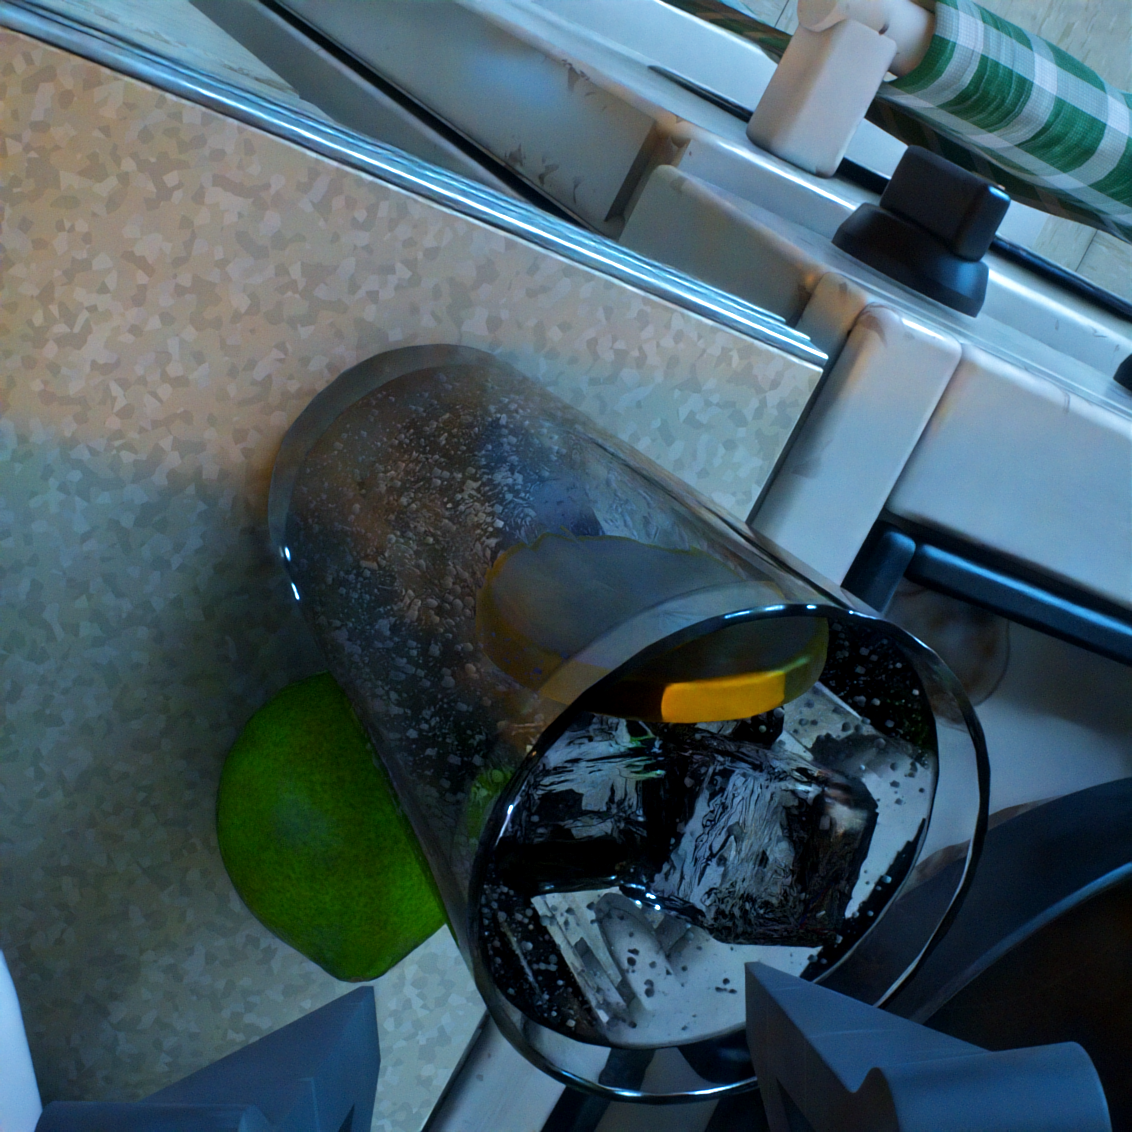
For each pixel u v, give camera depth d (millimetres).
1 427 439
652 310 481
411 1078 540
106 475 451
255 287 447
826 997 264
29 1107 272
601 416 487
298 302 451
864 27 670
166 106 425
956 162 851
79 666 465
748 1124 537
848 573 546
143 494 456
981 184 584
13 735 466
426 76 758
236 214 439
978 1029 578
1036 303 687
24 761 469
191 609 470
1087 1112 209
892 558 540
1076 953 580
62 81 416
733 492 506
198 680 477
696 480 502
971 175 590
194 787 487
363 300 456
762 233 564
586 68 670
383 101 777
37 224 425
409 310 461
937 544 550
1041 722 594
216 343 449
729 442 501
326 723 451
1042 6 1552
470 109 723
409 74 770
